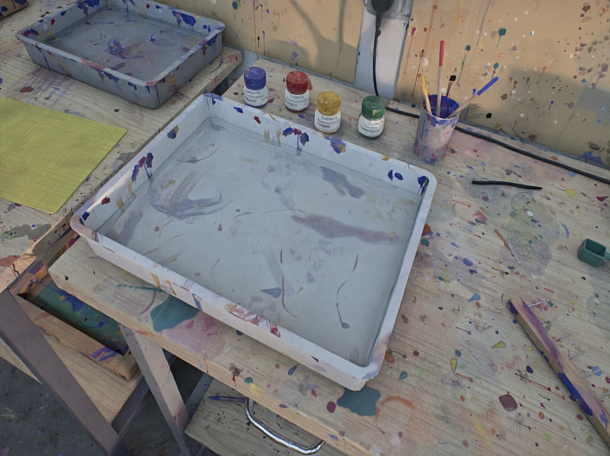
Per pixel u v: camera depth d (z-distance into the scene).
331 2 0.857
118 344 1.205
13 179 0.703
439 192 0.741
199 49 0.904
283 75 0.962
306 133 0.727
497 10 0.734
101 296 0.574
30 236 0.632
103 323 1.244
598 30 0.688
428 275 0.625
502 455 0.472
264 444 1.062
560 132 0.810
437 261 0.643
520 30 0.737
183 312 0.565
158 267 0.530
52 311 1.259
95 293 0.576
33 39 0.930
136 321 0.555
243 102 0.885
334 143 0.713
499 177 0.775
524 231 0.692
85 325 1.237
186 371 1.383
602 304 0.608
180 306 0.570
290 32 0.940
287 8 0.909
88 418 0.924
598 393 0.523
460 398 0.510
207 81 0.930
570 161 0.815
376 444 0.472
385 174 0.702
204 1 0.992
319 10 0.879
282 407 0.502
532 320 0.569
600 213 0.728
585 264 0.654
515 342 0.562
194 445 1.180
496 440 0.482
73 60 0.847
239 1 0.951
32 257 0.628
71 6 0.994
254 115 0.756
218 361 0.524
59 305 1.274
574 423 0.498
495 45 0.769
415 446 0.473
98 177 0.720
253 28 0.977
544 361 0.547
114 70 0.826
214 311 0.541
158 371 0.854
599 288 0.626
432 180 0.662
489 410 0.503
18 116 0.811
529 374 0.534
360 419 0.489
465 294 0.607
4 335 0.664
